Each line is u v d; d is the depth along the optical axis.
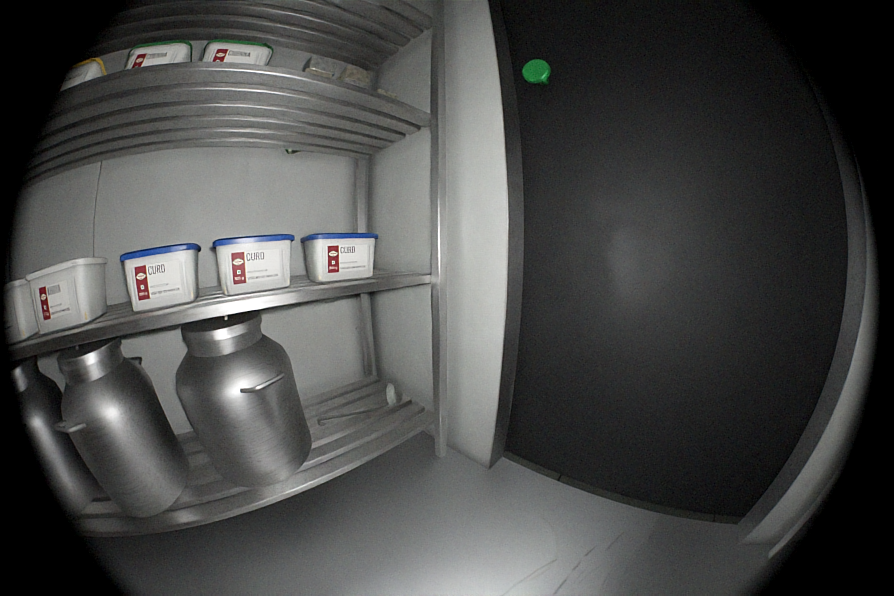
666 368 0.361
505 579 0.281
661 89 0.250
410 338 0.789
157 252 0.212
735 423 0.225
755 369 0.204
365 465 0.642
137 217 0.302
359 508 0.479
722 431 0.247
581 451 0.505
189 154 0.382
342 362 0.877
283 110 0.375
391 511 0.482
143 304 0.204
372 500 0.512
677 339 0.343
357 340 0.917
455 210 0.590
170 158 0.338
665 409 0.359
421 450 0.726
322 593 0.215
